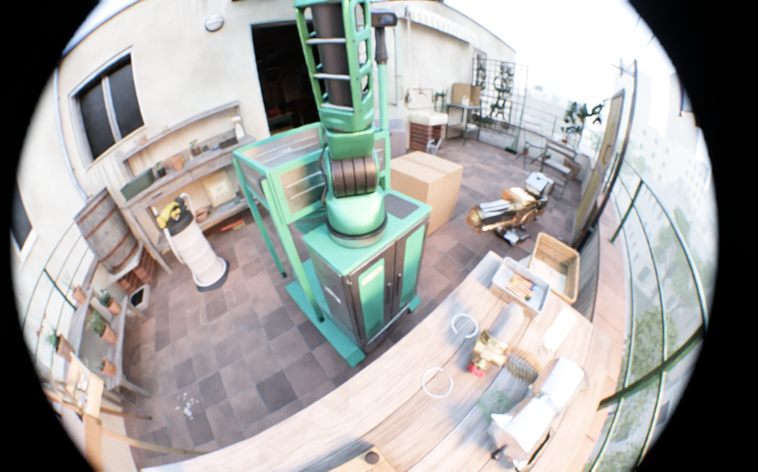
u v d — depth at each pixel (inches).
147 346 38.25
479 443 8.89
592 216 47.72
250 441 9.63
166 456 15.86
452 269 57.81
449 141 155.79
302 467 8.60
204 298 53.88
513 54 163.01
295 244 70.58
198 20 33.31
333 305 30.53
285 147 35.25
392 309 35.00
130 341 37.71
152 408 24.56
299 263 28.20
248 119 72.55
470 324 16.42
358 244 21.96
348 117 12.93
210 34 40.87
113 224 39.34
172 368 35.29
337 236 21.67
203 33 38.72
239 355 41.16
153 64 32.69
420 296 52.13
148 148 49.38
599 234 32.94
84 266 38.37
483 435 9.29
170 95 45.46
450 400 11.91
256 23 48.86
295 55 218.99
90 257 40.94
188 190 69.84
